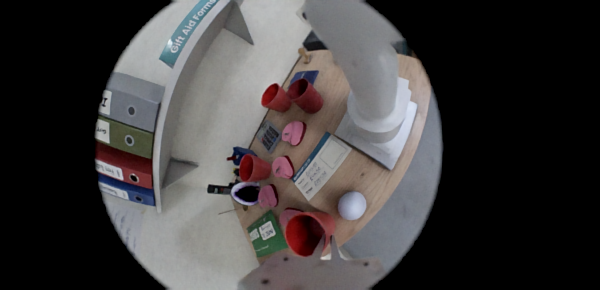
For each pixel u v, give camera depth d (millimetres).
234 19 232
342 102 293
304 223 264
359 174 222
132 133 158
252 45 391
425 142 343
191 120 436
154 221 278
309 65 430
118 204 187
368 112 142
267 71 487
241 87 475
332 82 329
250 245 430
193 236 345
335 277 52
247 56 411
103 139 101
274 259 97
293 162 387
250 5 268
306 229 260
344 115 269
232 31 314
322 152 314
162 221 305
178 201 445
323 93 352
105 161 114
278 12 328
